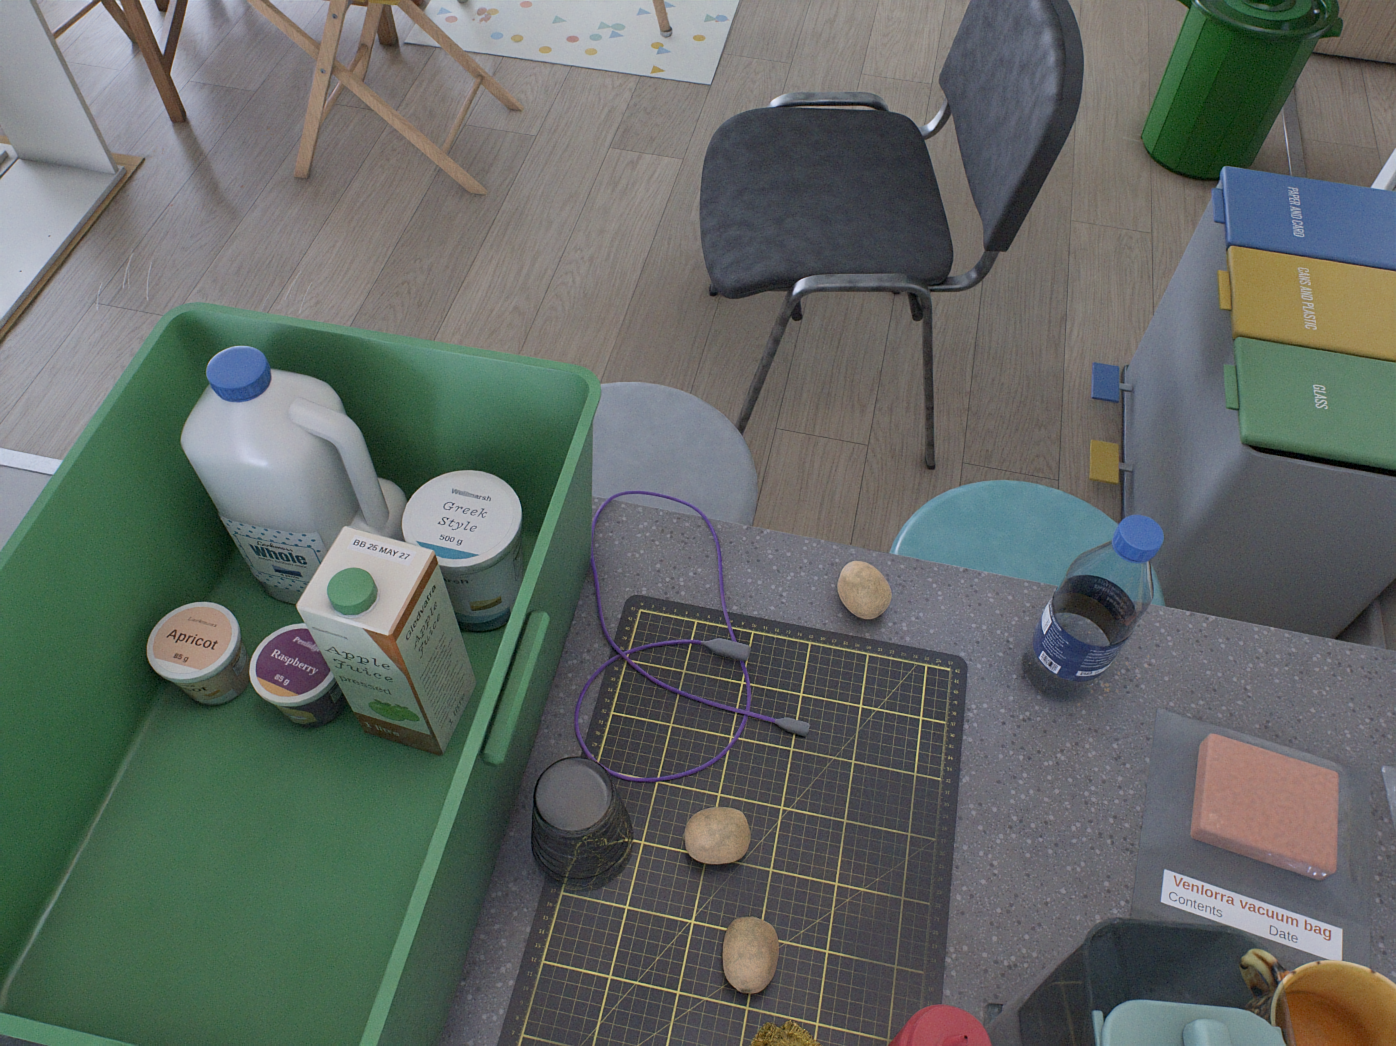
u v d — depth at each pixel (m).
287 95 2.893
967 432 2.278
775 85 2.959
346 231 2.594
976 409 2.314
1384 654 0.957
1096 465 2.135
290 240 2.573
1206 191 2.738
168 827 0.846
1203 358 1.844
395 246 2.568
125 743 0.876
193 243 2.561
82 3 3.121
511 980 0.791
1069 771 0.890
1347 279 1.769
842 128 2.068
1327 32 2.473
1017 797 0.877
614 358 2.378
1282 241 1.819
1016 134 1.739
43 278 2.477
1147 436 2.089
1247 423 1.592
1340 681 0.941
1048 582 1.301
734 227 1.949
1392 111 2.944
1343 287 1.758
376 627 0.722
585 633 0.954
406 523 0.863
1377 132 2.889
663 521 1.024
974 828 0.862
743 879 0.832
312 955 0.795
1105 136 2.858
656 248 2.581
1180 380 1.949
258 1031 0.765
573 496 0.831
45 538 0.757
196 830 0.845
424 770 0.876
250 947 0.797
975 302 2.497
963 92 1.967
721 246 1.929
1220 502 1.684
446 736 0.879
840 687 0.926
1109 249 2.608
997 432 2.279
